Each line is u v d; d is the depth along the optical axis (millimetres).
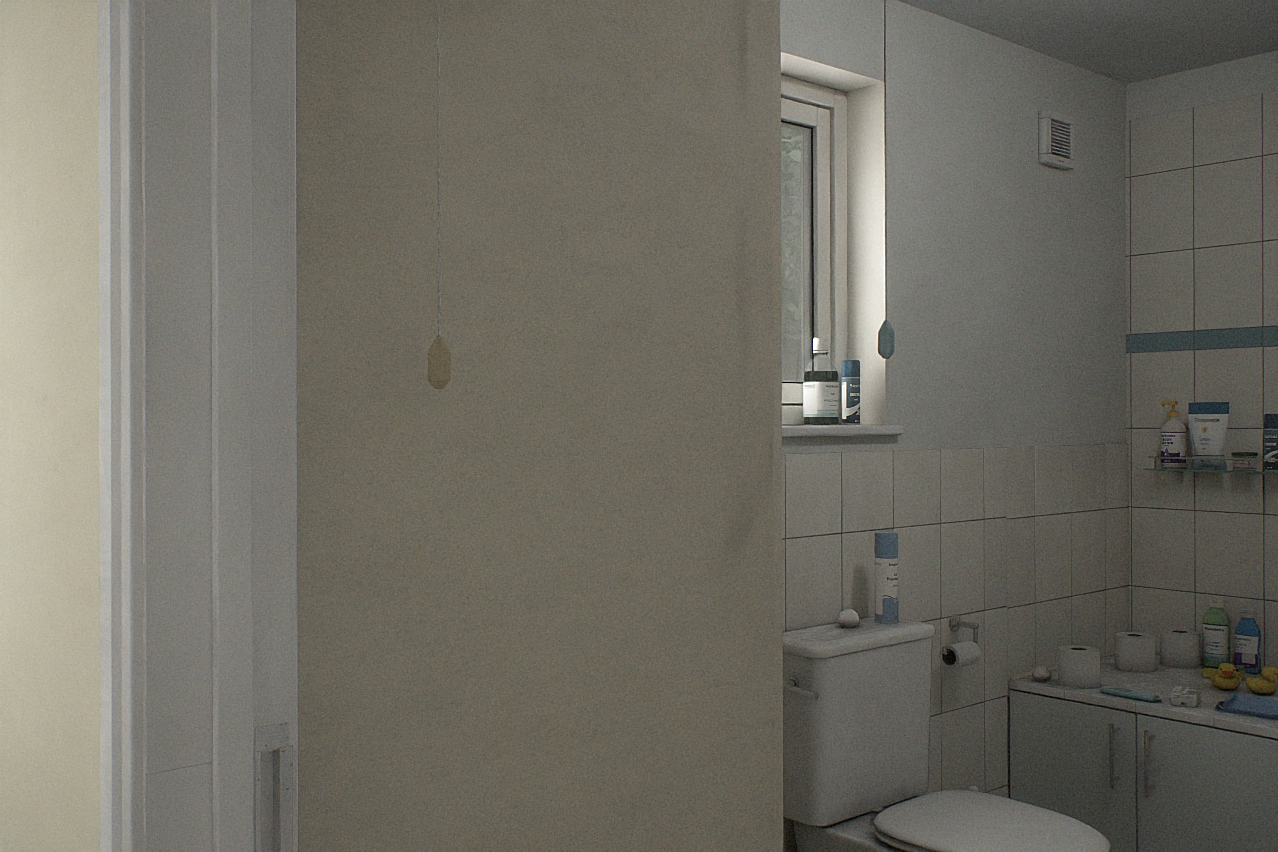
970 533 3282
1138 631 3833
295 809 1023
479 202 1250
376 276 1172
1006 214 3418
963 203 3281
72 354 1082
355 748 1156
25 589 1205
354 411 1156
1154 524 3793
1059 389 3602
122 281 944
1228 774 2940
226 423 966
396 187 1187
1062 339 3614
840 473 2925
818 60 2890
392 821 1182
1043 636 3523
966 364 3287
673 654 1427
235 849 970
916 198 3142
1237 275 3599
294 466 1023
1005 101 3417
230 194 969
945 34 3229
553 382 1312
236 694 971
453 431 1229
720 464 1479
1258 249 3553
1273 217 3521
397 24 1188
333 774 1141
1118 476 3815
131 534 936
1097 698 3195
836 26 2934
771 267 1540
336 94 1145
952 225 3247
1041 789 3324
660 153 1416
